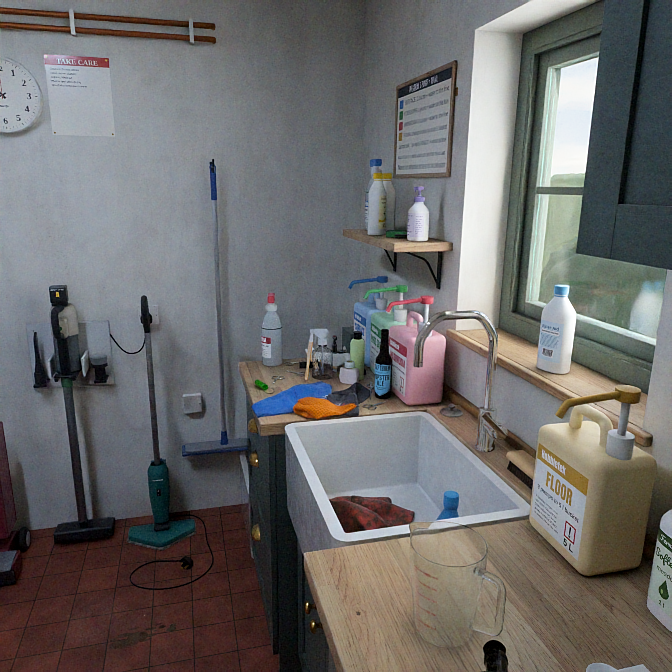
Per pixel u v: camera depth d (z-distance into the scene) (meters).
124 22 2.301
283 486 1.752
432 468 1.700
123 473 2.789
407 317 1.900
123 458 2.770
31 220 2.417
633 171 0.714
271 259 2.710
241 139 2.545
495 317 1.887
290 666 1.926
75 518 2.785
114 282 2.561
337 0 2.502
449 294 1.892
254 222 2.648
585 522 1.006
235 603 2.277
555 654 0.862
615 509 0.996
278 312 2.782
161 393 2.738
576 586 1.009
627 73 0.704
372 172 2.231
